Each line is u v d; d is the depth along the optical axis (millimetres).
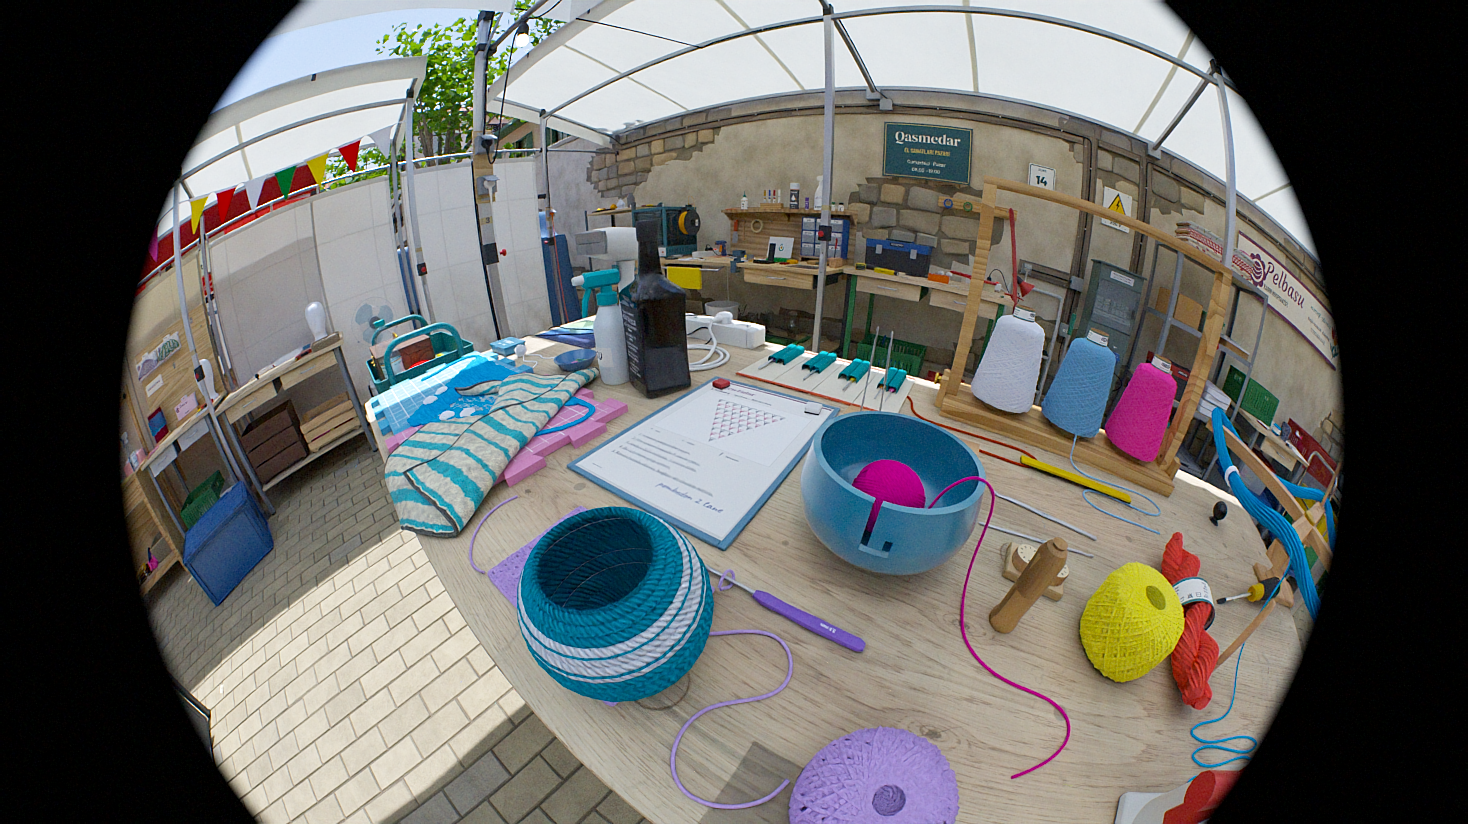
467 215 2243
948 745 163
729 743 181
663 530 202
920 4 824
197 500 608
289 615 697
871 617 257
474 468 362
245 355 1045
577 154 3402
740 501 371
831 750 140
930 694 197
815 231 2253
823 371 676
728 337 808
